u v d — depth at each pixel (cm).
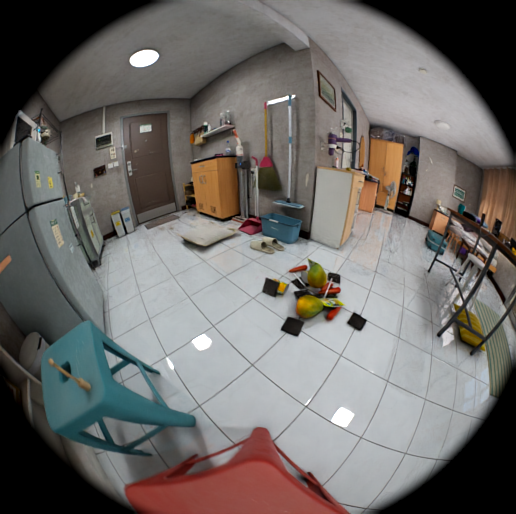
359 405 38.5
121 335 66.4
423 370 38.7
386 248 148.9
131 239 184.6
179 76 102.8
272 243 147.5
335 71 83.5
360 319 75.6
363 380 47.8
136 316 80.0
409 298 83.4
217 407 44.3
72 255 52.5
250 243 151.0
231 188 198.5
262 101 118.1
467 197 131.6
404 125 163.1
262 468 8.4
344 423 33.7
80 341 20.3
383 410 32.3
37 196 17.8
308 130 108.7
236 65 100.8
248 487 5.5
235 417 41.1
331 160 144.7
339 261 128.4
